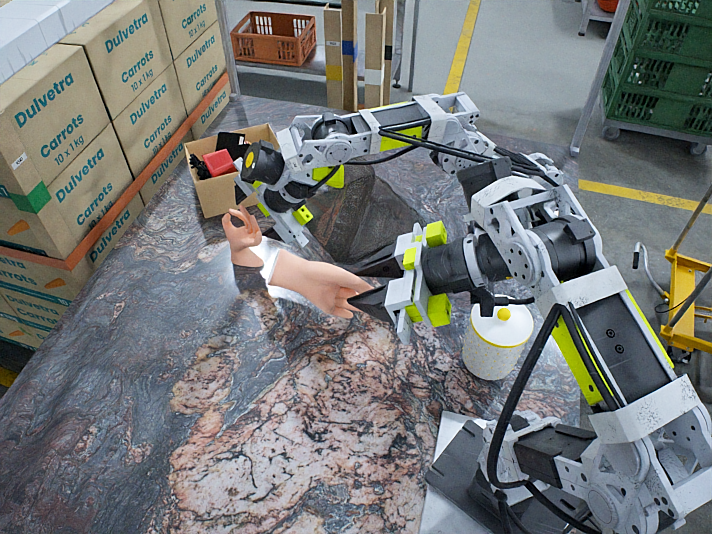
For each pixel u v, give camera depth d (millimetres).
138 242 1160
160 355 965
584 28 3519
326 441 855
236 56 2850
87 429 865
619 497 433
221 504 785
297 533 758
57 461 825
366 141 831
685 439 421
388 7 1530
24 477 805
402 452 841
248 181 854
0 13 236
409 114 853
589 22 3720
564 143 2701
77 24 254
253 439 857
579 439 563
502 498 667
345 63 1707
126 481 807
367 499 791
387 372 940
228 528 762
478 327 853
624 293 459
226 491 799
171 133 1474
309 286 621
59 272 1189
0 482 798
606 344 435
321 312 1030
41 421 872
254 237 1029
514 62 3284
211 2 1523
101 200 1235
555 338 468
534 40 3500
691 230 2271
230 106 1527
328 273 611
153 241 1162
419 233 694
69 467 819
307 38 2816
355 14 1549
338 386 922
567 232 472
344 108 1838
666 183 2488
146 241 1162
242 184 959
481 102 2962
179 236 1172
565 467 518
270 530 760
